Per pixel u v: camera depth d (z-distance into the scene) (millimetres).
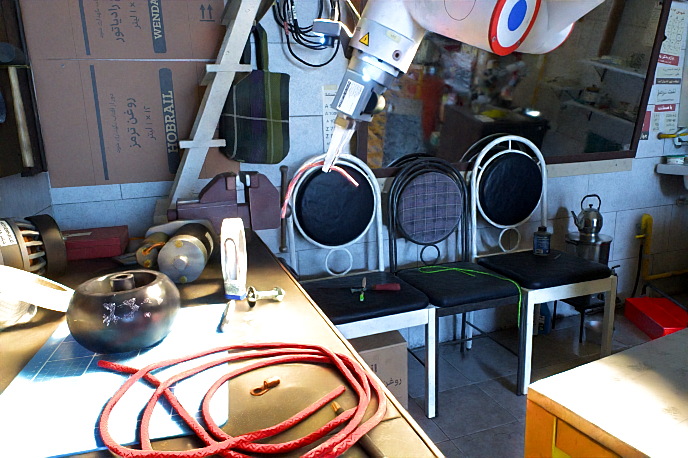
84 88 1701
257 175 1033
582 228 2344
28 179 1506
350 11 1873
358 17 615
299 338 572
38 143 1586
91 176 1761
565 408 451
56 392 467
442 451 1626
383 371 1797
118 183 1795
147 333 528
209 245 861
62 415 428
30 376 501
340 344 551
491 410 1845
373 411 419
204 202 1024
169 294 556
